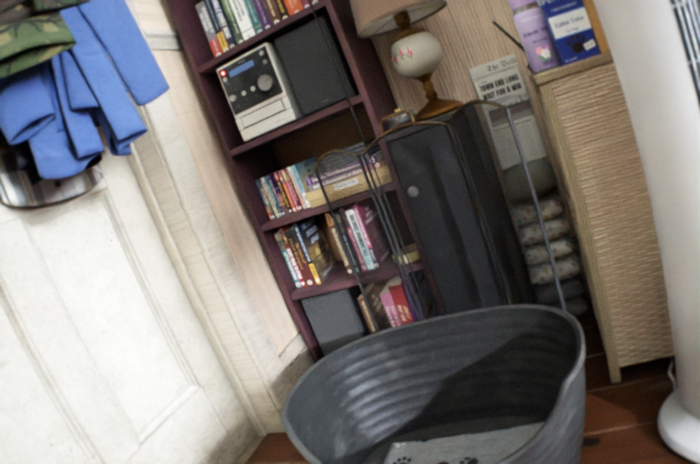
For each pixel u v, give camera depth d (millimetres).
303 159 1490
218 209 1276
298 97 1204
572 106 800
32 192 846
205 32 1254
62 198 909
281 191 1351
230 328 1218
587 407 906
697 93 516
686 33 490
